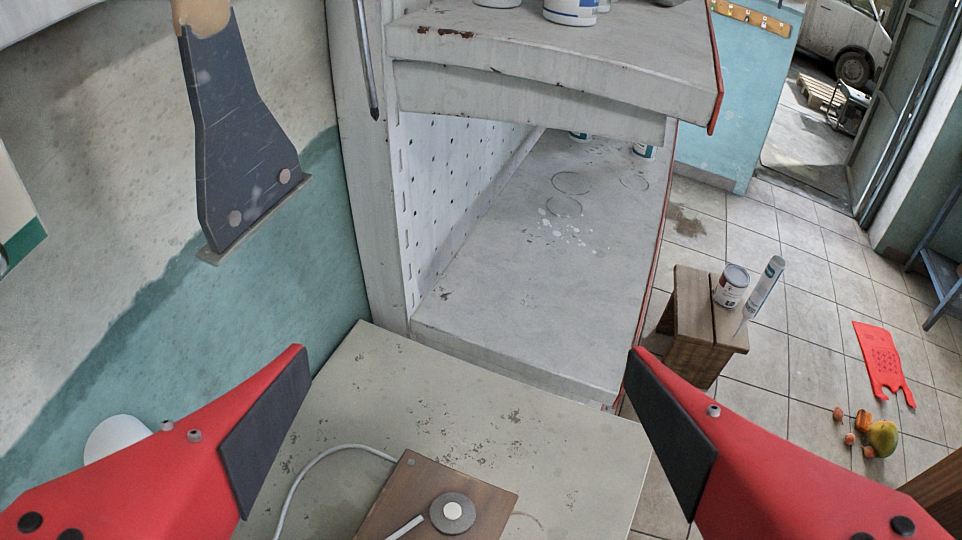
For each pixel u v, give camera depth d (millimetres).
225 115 171
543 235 707
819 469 58
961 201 1609
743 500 60
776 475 59
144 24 198
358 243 527
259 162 199
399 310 581
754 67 1898
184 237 293
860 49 4192
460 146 640
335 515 403
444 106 379
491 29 322
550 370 538
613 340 570
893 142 1915
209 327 342
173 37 223
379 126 404
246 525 381
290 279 435
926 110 1619
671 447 89
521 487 435
